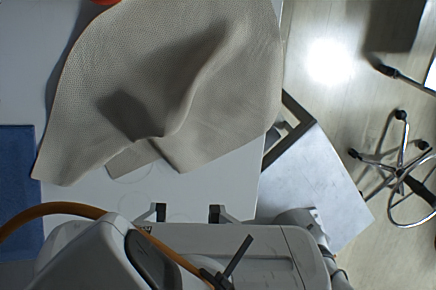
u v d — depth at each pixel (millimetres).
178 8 385
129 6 369
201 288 142
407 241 2404
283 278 202
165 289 125
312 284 200
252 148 509
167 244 223
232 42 409
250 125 487
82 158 429
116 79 397
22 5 343
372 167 1940
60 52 373
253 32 424
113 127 428
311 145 771
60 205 162
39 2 346
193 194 518
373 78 1644
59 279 119
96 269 117
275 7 418
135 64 400
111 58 390
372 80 1648
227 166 512
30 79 378
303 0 1362
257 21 418
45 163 423
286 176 794
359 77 1618
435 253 2593
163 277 131
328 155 800
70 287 118
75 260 118
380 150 1893
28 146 407
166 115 395
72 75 384
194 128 462
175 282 131
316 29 1437
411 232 2365
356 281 2460
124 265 116
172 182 497
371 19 1489
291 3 1353
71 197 461
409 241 2411
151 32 389
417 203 2225
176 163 470
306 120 769
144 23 382
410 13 1531
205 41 406
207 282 163
